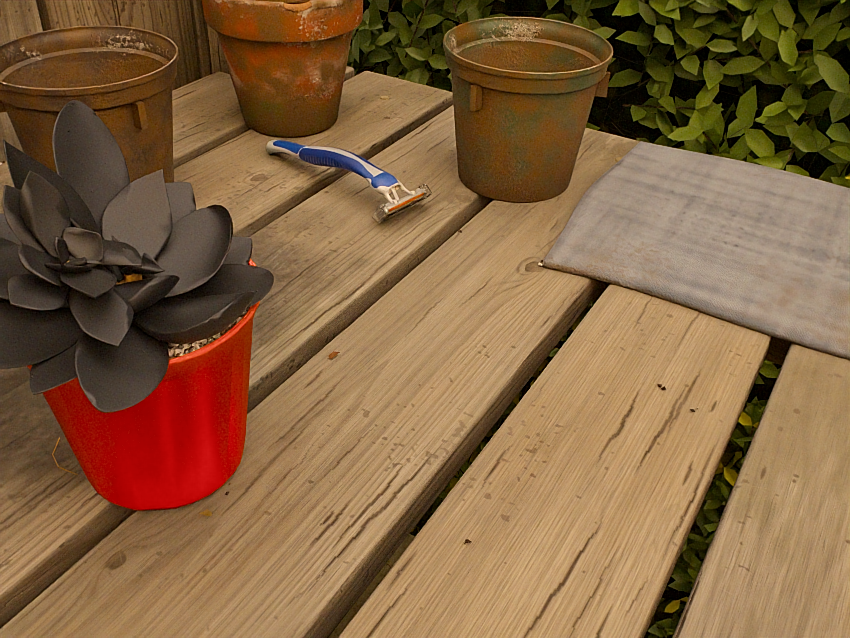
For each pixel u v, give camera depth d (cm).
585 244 49.3
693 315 44.8
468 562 31.5
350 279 46.5
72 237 26.3
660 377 40.6
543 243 50.3
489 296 45.6
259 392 39.9
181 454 30.8
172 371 27.6
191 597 29.9
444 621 29.4
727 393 39.8
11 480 33.9
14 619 29.0
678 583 108.4
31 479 34.0
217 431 31.4
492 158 52.4
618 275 46.8
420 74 92.6
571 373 40.6
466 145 53.4
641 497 34.4
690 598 30.7
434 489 35.8
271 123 60.0
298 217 51.7
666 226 51.5
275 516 32.9
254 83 58.0
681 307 45.4
